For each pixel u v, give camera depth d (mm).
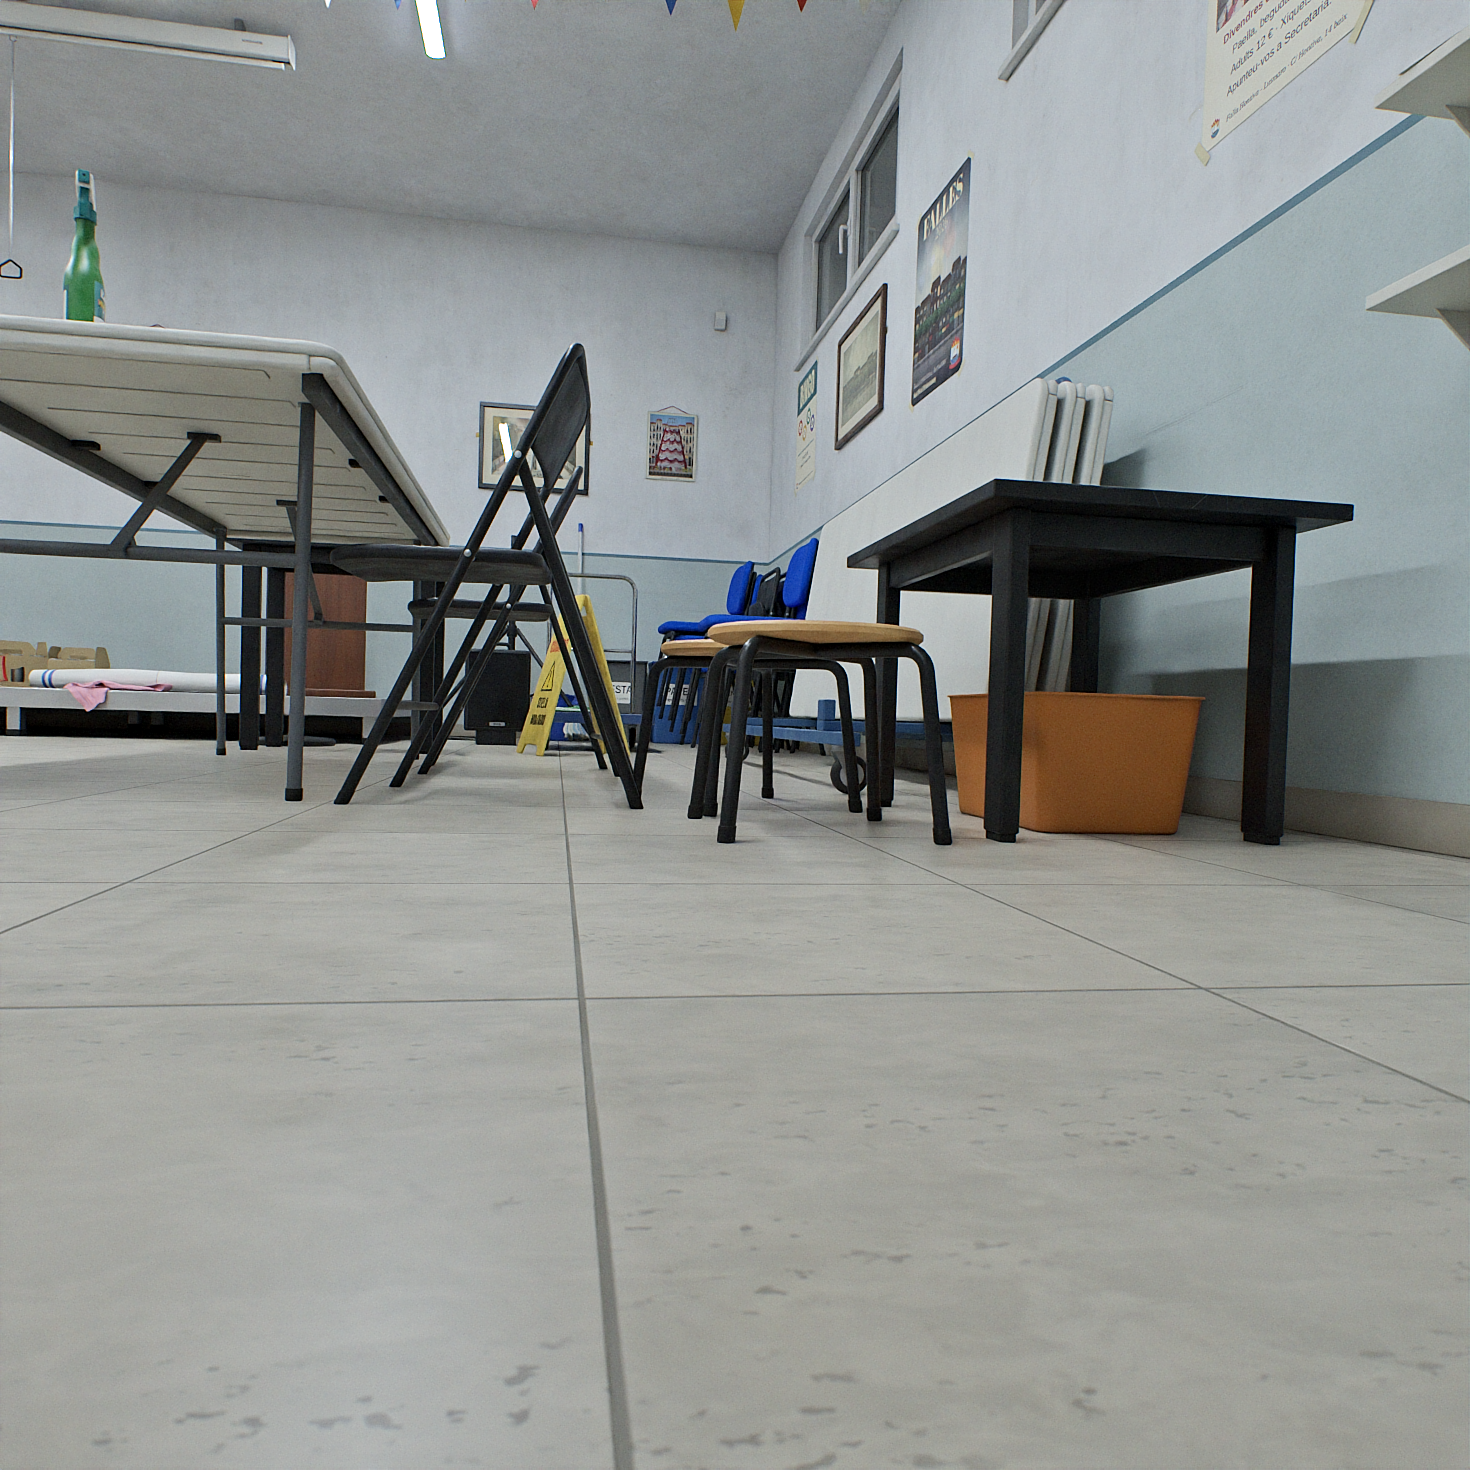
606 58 4374
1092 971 693
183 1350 260
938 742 1390
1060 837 1523
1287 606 1493
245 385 1757
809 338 5506
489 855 1158
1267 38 1869
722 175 5293
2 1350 258
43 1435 229
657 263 6046
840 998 607
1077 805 1572
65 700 4105
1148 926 857
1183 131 2120
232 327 5669
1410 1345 278
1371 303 1309
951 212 3389
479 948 706
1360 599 1620
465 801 1822
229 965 641
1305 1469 230
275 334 5707
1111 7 2417
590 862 1127
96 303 1632
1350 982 684
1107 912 916
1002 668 1434
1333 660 1673
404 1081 451
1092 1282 305
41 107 4864
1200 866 1245
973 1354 268
